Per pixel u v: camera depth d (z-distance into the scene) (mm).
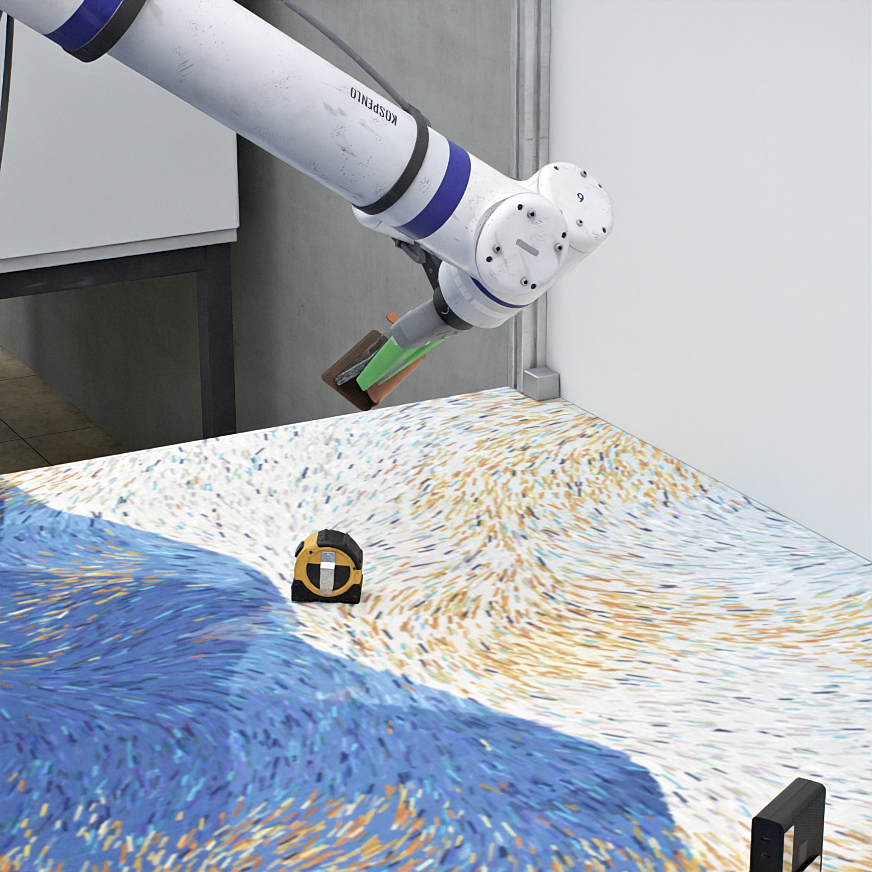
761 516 2730
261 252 4331
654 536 2670
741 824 2022
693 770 2119
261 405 4455
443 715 2229
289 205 4178
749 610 2466
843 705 2247
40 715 2233
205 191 4102
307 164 2051
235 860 1966
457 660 2348
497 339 3550
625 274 2958
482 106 3472
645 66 2837
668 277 2869
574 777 2106
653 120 2841
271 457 2933
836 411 2604
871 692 2274
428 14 3579
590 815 2039
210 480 2854
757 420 2746
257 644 2388
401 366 2567
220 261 4175
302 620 2446
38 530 2696
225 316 4213
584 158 3001
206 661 2349
